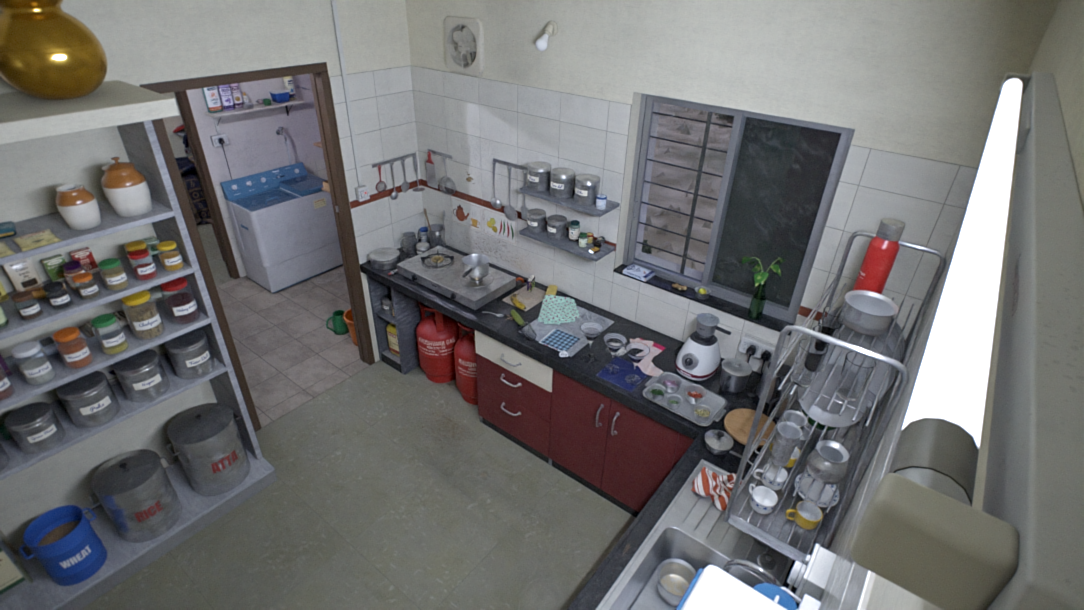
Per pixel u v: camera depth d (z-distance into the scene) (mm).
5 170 2185
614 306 3279
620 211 2995
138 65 2414
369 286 3866
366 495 3149
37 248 2067
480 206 3651
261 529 2941
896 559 178
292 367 4104
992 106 1878
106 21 2277
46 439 2313
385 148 3594
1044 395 214
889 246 1704
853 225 2295
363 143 3450
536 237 3185
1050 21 1700
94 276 2450
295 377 4007
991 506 205
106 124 1951
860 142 2166
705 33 2362
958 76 1902
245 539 2887
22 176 2232
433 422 3662
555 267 3451
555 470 3343
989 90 1866
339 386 3943
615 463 2958
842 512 1471
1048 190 425
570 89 2884
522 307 3292
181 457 2842
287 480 3223
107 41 2302
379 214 3738
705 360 2730
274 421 3629
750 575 1909
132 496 2586
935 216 2102
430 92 3518
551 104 2985
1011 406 235
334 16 3015
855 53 2060
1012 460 203
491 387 3395
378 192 3671
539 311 3304
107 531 2779
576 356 2935
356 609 2593
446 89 3420
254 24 2730
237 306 4795
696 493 2185
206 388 3179
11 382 2249
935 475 189
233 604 2594
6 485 2548
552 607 2627
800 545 1679
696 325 2747
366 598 2639
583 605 1793
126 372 2502
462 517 3042
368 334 4033
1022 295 306
